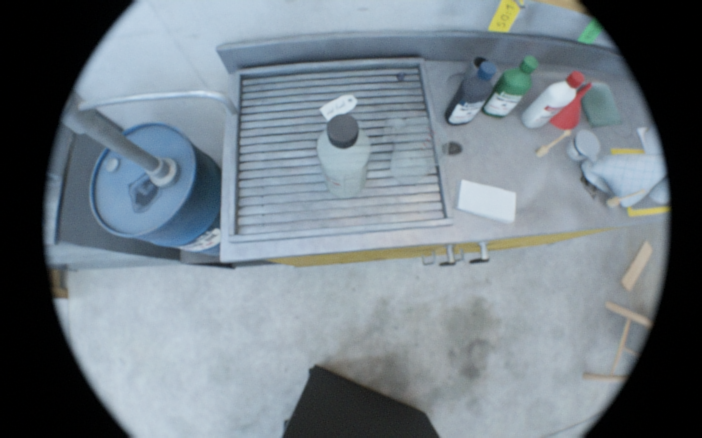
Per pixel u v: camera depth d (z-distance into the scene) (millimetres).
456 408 1307
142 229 565
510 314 1415
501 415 1298
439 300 1426
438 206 587
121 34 508
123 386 1277
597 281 1460
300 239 577
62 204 605
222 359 1337
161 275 1420
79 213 669
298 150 621
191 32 561
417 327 1394
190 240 699
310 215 576
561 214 602
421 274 1454
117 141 423
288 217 575
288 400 1302
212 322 1376
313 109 645
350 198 599
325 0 533
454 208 595
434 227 580
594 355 1366
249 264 1391
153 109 802
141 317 1367
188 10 503
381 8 563
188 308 1387
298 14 560
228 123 634
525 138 642
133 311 1372
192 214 624
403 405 1233
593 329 1399
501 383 1336
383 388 1326
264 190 586
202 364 1327
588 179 620
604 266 1480
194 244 749
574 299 1436
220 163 1237
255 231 567
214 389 1302
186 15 514
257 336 1367
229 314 1387
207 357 1336
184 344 1346
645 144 644
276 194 597
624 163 532
